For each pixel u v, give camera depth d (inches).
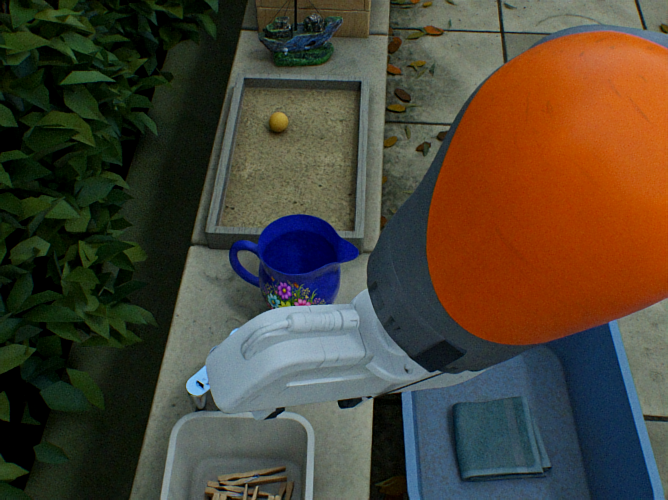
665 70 12.81
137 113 61.56
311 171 47.31
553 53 14.10
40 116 46.37
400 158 80.40
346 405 23.40
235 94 50.55
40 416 58.92
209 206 46.39
